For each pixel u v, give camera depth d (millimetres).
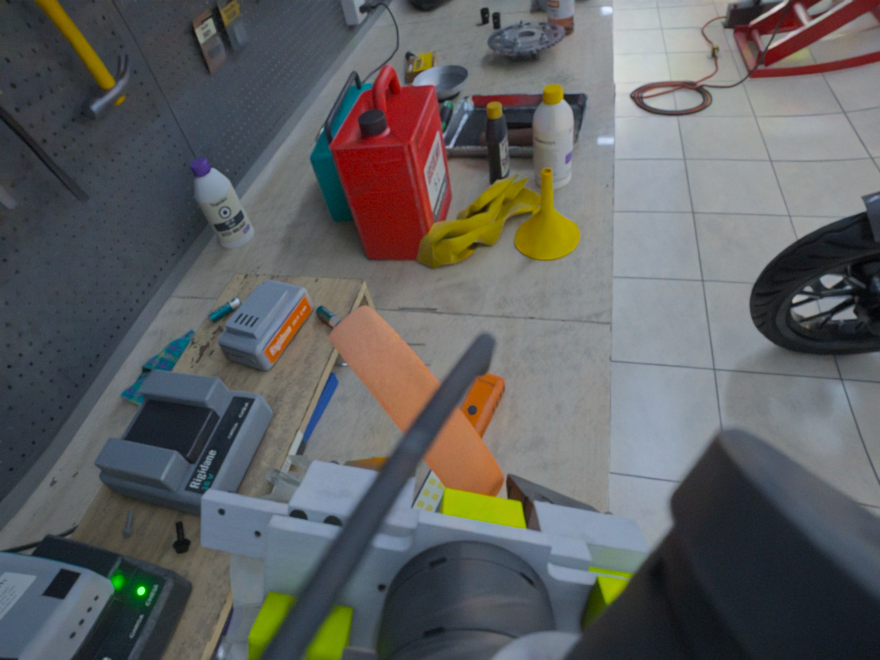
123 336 869
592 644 63
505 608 133
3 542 687
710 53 3083
